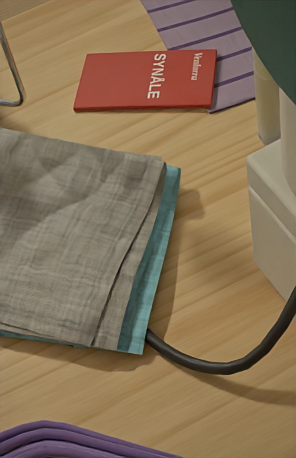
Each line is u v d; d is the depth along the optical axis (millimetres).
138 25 541
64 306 400
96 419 377
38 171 449
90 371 393
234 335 392
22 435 299
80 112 499
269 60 199
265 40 195
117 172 440
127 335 394
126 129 485
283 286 381
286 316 356
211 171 455
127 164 438
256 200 359
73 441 298
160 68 505
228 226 431
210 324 398
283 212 335
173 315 404
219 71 501
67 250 415
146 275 409
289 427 360
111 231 421
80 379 391
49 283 408
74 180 443
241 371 368
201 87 489
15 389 393
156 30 535
